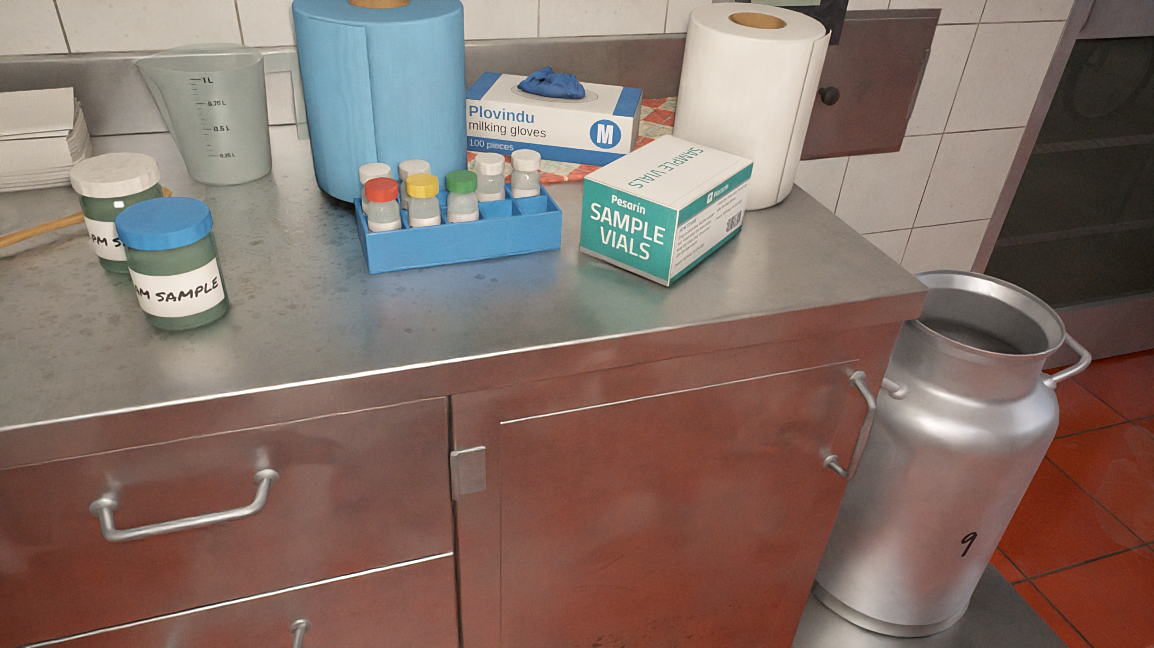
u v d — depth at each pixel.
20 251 0.781
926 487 1.218
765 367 0.819
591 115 0.981
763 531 0.982
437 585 0.844
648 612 1.000
